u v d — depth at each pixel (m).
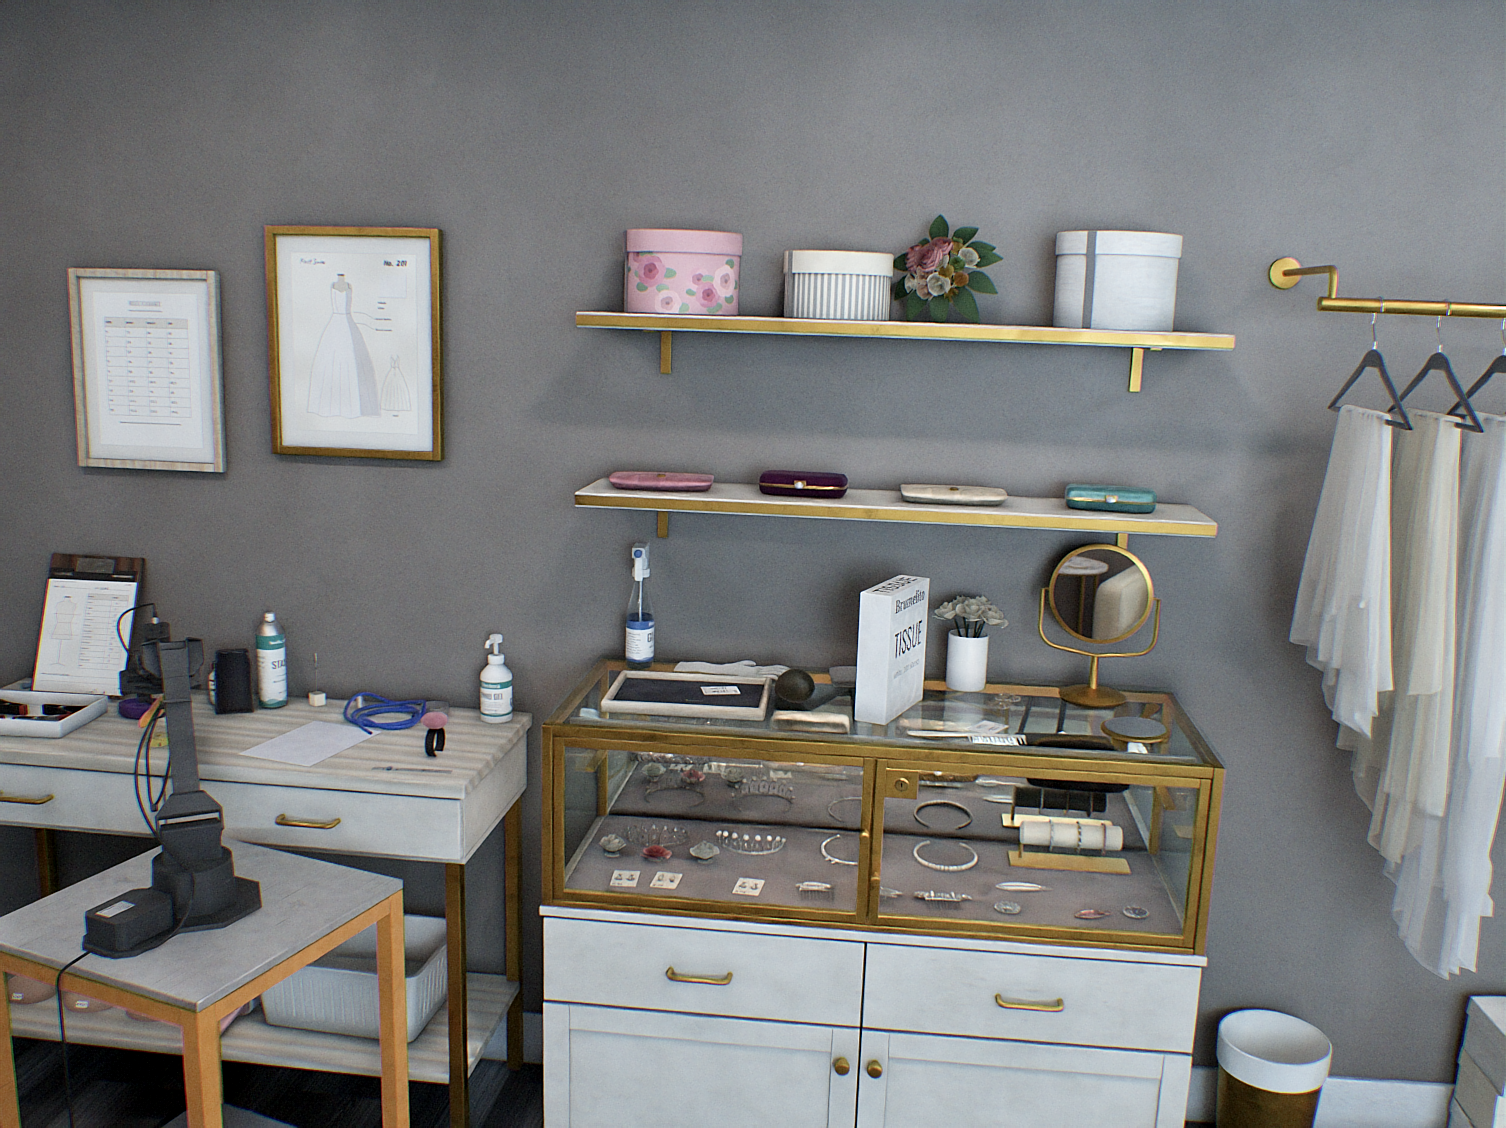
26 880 3.152
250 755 2.584
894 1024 2.449
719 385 2.748
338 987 2.717
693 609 2.843
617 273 2.729
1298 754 2.758
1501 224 2.523
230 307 2.832
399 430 2.828
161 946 2.030
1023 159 2.600
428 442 2.827
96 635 2.934
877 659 2.432
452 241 2.753
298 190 2.769
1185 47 2.528
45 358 2.900
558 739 2.421
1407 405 2.605
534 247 2.737
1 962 2.029
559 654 2.895
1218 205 2.575
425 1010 2.776
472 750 2.662
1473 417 2.121
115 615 2.938
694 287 2.492
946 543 2.757
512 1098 2.933
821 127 2.631
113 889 2.218
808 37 2.601
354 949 2.976
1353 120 2.519
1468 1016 2.778
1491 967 2.797
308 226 2.758
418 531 2.879
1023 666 2.787
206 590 2.959
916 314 2.544
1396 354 2.590
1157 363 2.644
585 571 2.854
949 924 2.406
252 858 2.364
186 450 2.890
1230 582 2.708
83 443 2.901
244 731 2.727
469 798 2.540
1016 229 2.626
